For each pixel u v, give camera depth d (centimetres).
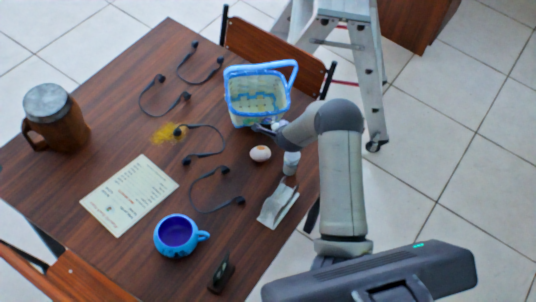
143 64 157.9
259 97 154.5
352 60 276.6
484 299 208.2
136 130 143.7
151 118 146.7
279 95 150.5
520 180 245.4
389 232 219.9
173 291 119.6
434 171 241.6
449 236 222.7
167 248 119.1
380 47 242.8
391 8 273.8
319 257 84.4
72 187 131.2
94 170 134.8
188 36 167.3
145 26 270.4
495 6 320.9
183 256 122.3
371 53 193.4
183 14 279.5
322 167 86.4
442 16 259.4
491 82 281.3
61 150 135.9
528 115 270.7
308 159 145.9
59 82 242.0
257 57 171.2
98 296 145.1
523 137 261.4
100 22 267.8
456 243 221.2
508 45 301.1
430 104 265.8
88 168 134.9
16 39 253.5
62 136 129.5
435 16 261.5
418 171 240.4
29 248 195.3
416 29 273.9
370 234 218.1
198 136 145.3
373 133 236.7
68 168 134.1
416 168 241.2
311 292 46.6
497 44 300.3
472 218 229.6
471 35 301.8
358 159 86.0
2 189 128.3
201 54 163.5
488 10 317.7
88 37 260.7
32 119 123.2
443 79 277.6
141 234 126.5
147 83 153.8
